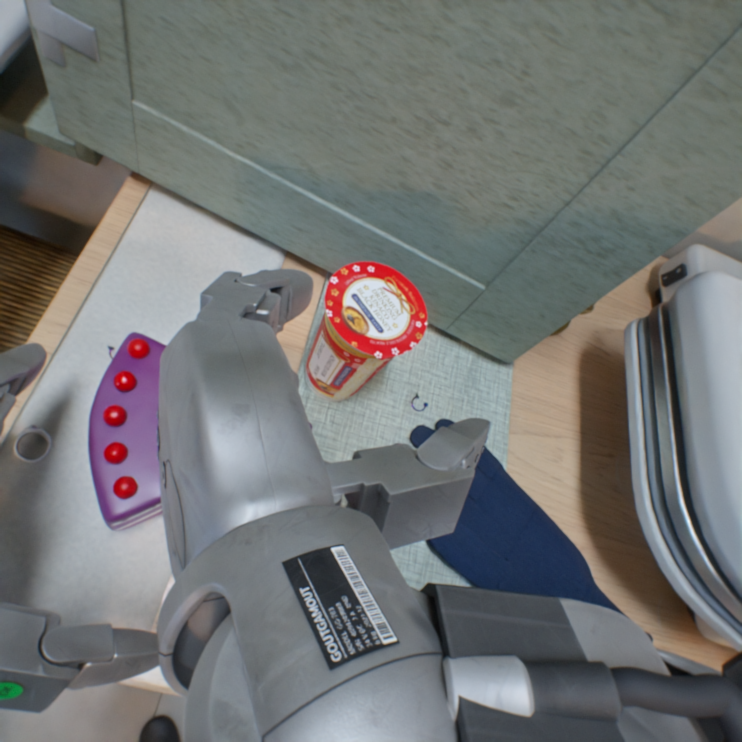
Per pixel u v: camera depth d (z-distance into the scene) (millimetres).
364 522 114
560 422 468
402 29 255
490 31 243
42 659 182
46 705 189
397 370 431
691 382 338
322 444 382
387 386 422
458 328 436
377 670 79
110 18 301
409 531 160
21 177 749
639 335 406
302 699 75
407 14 249
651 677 80
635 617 411
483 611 95
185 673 117
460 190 323
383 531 153
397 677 79
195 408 126
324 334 327
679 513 321
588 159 278
